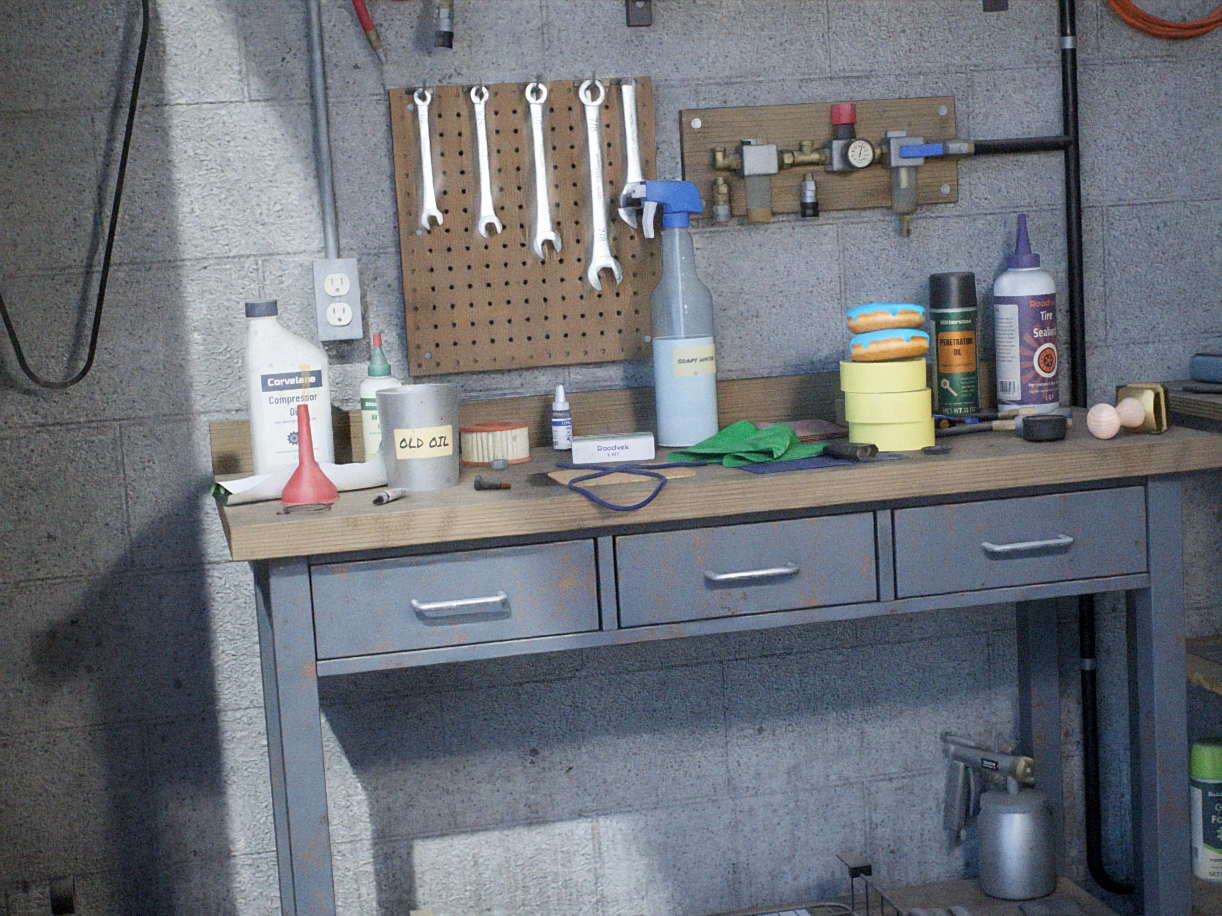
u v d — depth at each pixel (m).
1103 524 2.553
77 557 2.749
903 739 3.041
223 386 2.767
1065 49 2.941
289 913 2.758
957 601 2.521
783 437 2.590
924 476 2.446
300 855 2.370
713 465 2.535
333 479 2.469
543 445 2.832
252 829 2.841
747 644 2.971
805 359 2.944
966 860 3.086
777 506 2.410
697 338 2.707
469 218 2.791
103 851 2.799
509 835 2.923
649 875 2.977
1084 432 2.636
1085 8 2.980
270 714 2.723
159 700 2.794
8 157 2.675
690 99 2.867
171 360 2.748
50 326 2.709
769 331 2.928
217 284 2.750
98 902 2.805
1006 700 3.071
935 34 2.934
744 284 2.912
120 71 2.693
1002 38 2.957
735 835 2.999
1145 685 2.611
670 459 2.563
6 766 2.758
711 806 2.986
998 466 2.466
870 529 2.486
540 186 2.776
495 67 2.801
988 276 2.992
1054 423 2.557
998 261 2.993
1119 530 2.559
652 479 2.432
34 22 2.663
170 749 2.804
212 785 2.822
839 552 2.480
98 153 2.699
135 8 2.689
